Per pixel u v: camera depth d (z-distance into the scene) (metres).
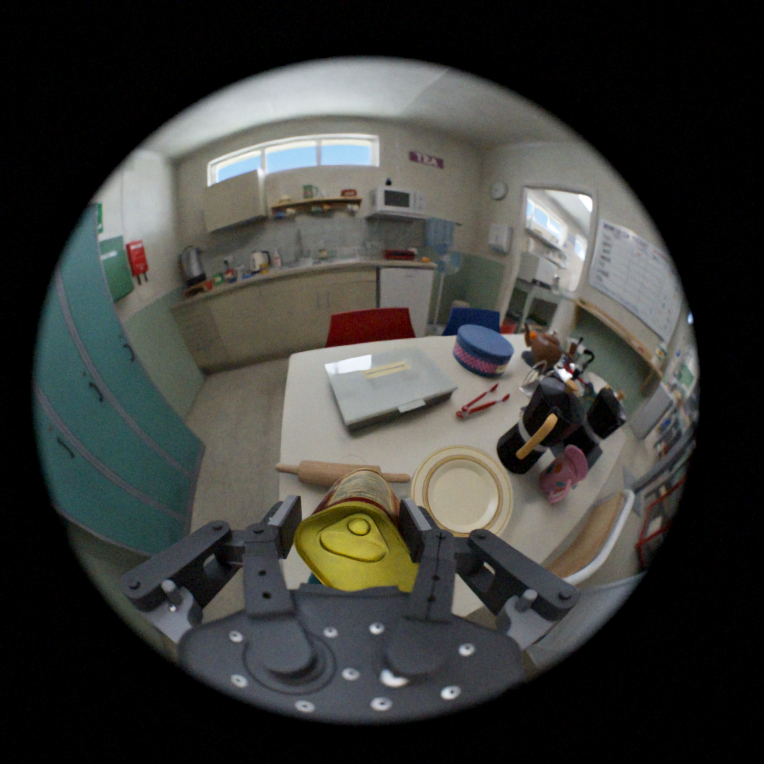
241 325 1.497
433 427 0.399
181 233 0.972
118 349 0.398
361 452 0.360
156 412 0.674
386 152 0.958
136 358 0.533
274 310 1.502
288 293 1.435
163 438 0.697
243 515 0.819
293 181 1.066
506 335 0.757
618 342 0.555
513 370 0.552
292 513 0.086
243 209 0.972
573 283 2.315
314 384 0.505
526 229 1.548
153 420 0.640
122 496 0.294
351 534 0.080
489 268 1.766
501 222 1.283
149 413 0.616
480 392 0.475
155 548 0.341
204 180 0.675
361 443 0.375
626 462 0.665
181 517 0.634
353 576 0.077
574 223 1.272
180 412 1.256
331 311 1.646
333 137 0.771
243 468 1.038
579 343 0.442
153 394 0.664
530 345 0.572
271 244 1.480
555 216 1.334
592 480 0.230
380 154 0.971
